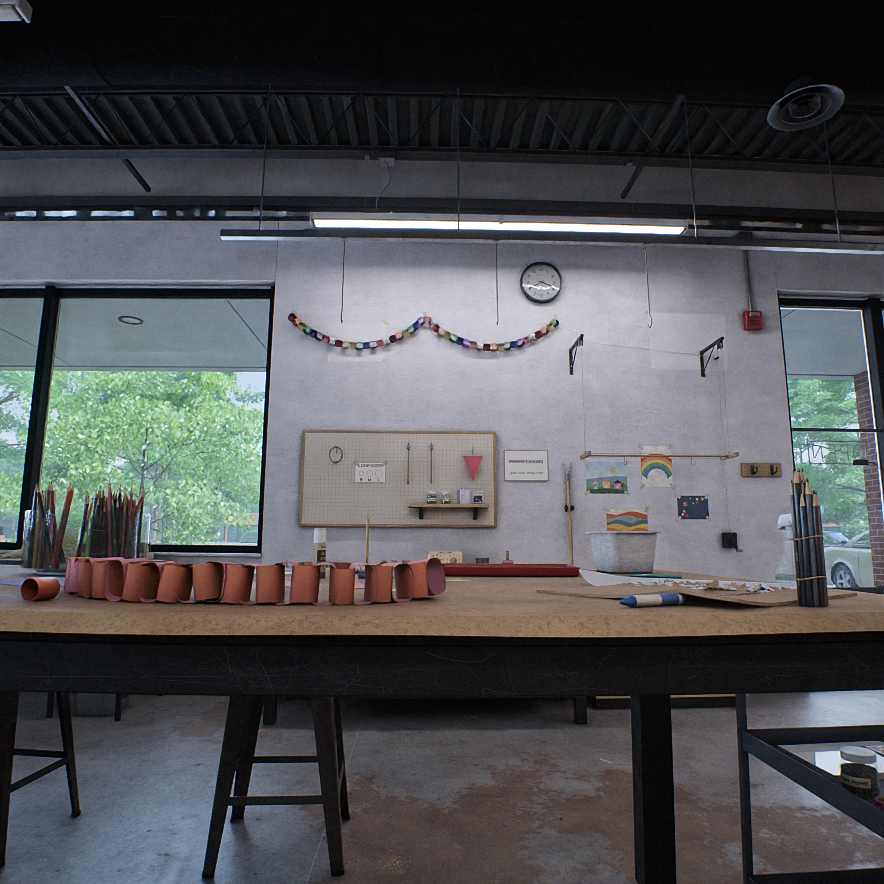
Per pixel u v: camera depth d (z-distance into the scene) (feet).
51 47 8.225
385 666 2.194
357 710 11.904
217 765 8.820
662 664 2.218
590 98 13.444
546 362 14.284
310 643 2.192
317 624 2.152
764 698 12.702
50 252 14.435
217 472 37.484
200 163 15.216
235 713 6.182
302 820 7.092
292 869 5.989
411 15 8.129
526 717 11.473
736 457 14.031
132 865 5.968
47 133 14.744
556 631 2.140
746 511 13.835
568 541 13.632
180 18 8.077
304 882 5.754
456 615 2.243
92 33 8.130
